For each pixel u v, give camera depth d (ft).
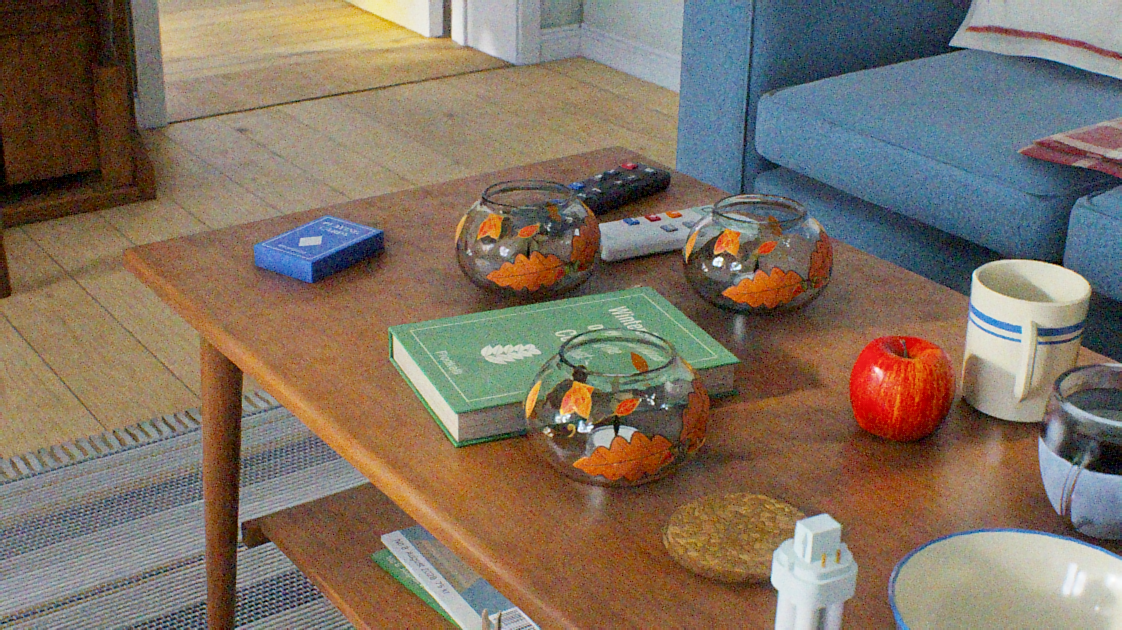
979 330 3.524
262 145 10.006
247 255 4.392
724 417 3.548
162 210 8.888
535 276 3.986
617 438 3.091
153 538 5.697
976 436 3.484
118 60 8.864
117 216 8.788
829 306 4.136
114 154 8.857
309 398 3.599
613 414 3.095
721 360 3.617
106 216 8.786
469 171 9.602
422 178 9.467
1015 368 3.485
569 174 5.080
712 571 2.936
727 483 3.276
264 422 6.535
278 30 12.793
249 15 13.262
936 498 3.233
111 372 6.981
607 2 11.819
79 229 8.594
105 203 8.875
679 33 11.201
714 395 3.633
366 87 11.229
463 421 3.392
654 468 3.131
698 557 2.955
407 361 3.681
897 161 5.843
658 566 2.984
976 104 6.179
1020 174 5.494
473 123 10.515
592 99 11.091
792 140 6.291
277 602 5.343
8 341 7.257
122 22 8.800
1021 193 5.419
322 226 4.436
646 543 3.058
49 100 8.809
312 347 3.848
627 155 5.272
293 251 4.258
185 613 5.272
